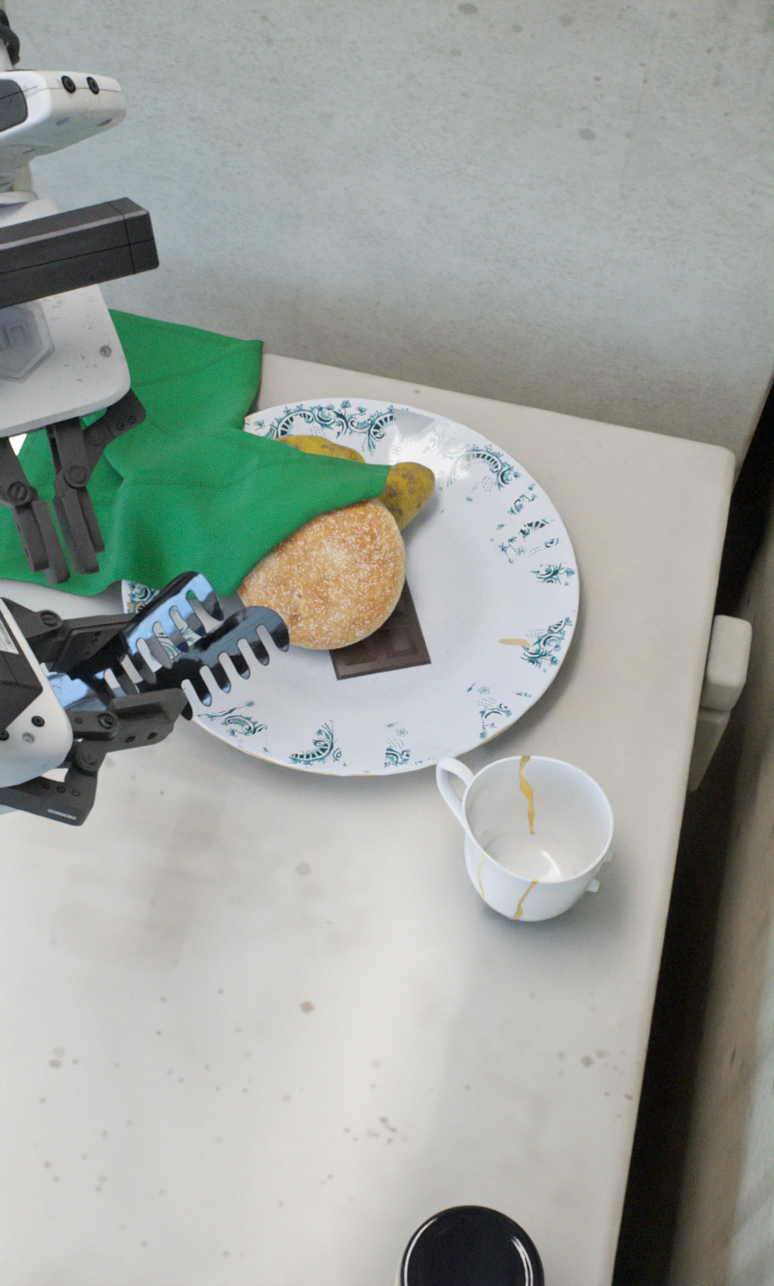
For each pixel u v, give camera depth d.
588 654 1.195
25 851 1.099
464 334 1.379
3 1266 0.970
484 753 1.151
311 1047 1.043
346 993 1.062
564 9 1.114
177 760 1.137
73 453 0.835
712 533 1.252
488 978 1.071
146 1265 0.975
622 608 1.215
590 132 1.190
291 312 1.401
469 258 1.311
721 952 1.318
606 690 1.181
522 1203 1.003
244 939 1.076
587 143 1.198
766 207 1.210
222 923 1.081
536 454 1.280
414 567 1.215
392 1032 1.051
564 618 1.175
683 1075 1.372
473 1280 0.886
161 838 1.108
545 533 1.213
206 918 1.082
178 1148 1.009
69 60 1.236
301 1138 1.015
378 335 1.402
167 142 1.280
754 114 1.149
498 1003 1.064
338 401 1.259
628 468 1.278
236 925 1.081
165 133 1.273
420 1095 1.032
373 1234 0.990
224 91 1.229
